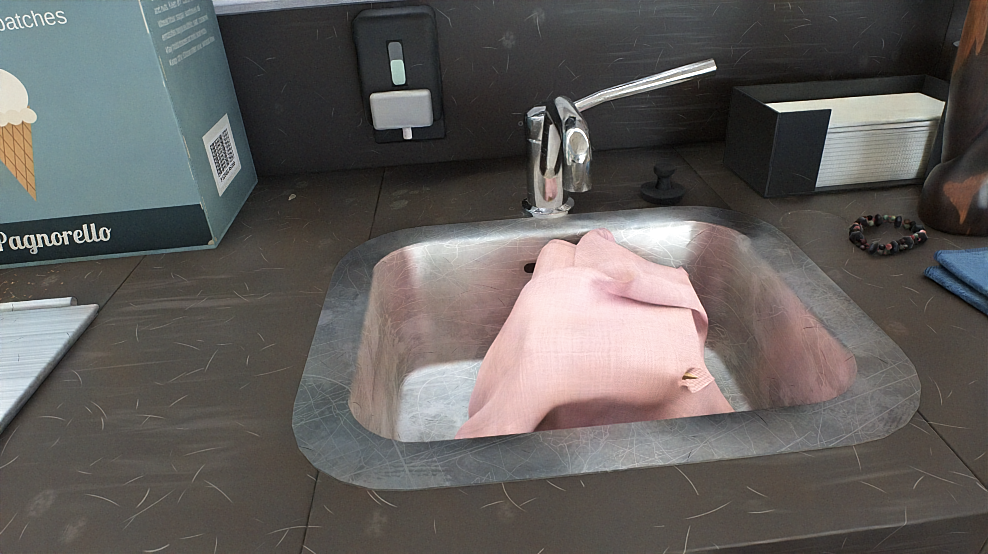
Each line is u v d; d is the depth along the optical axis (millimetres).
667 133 730
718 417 349
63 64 476
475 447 341
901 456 318
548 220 578
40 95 486
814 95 647
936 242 507
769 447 328
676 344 429
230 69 656
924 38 691
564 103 450
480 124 708
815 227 541
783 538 282
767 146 578
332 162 719
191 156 532
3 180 518
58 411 385
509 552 285
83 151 512
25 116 493
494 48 666
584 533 292
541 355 413
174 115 505
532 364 414
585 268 461
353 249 550
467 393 584
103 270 546
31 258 557
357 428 358
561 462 328
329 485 325
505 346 458
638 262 481
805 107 620
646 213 579
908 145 594
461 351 615
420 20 586
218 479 331
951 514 285
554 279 463
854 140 585
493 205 617
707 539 285
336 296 483
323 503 315
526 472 324
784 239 523
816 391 433
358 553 289
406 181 684
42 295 513
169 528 305
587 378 409
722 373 588
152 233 556
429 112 614
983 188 493
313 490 323
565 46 671
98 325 469
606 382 411
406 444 345
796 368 459
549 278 466
